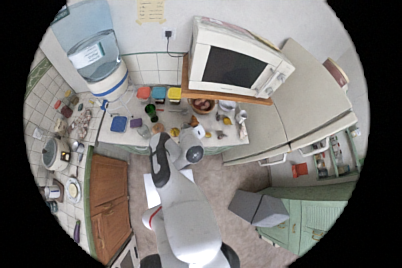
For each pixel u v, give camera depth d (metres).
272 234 0.612
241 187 1.349
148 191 0.603
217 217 1.070
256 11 0.320
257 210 0.693
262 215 0.593
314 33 0.291
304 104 0.373
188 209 0.140
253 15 0.346
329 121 0.230
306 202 0.441
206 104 0.827
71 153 0.411
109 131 0.611
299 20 0.270
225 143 0.744
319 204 0.305
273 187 1.253
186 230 0.101
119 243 0.383
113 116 0.672
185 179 0.220
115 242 0.349
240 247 0.764
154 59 0.604
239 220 1.053
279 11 0.276
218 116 0.791
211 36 0.227
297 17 0.260
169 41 0.509
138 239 0.677
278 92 0.569
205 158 1.509
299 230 0.338
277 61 0.280
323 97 0.254
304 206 0.440
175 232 0.100
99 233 0.268
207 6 0.332
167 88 0.864
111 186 0.678
